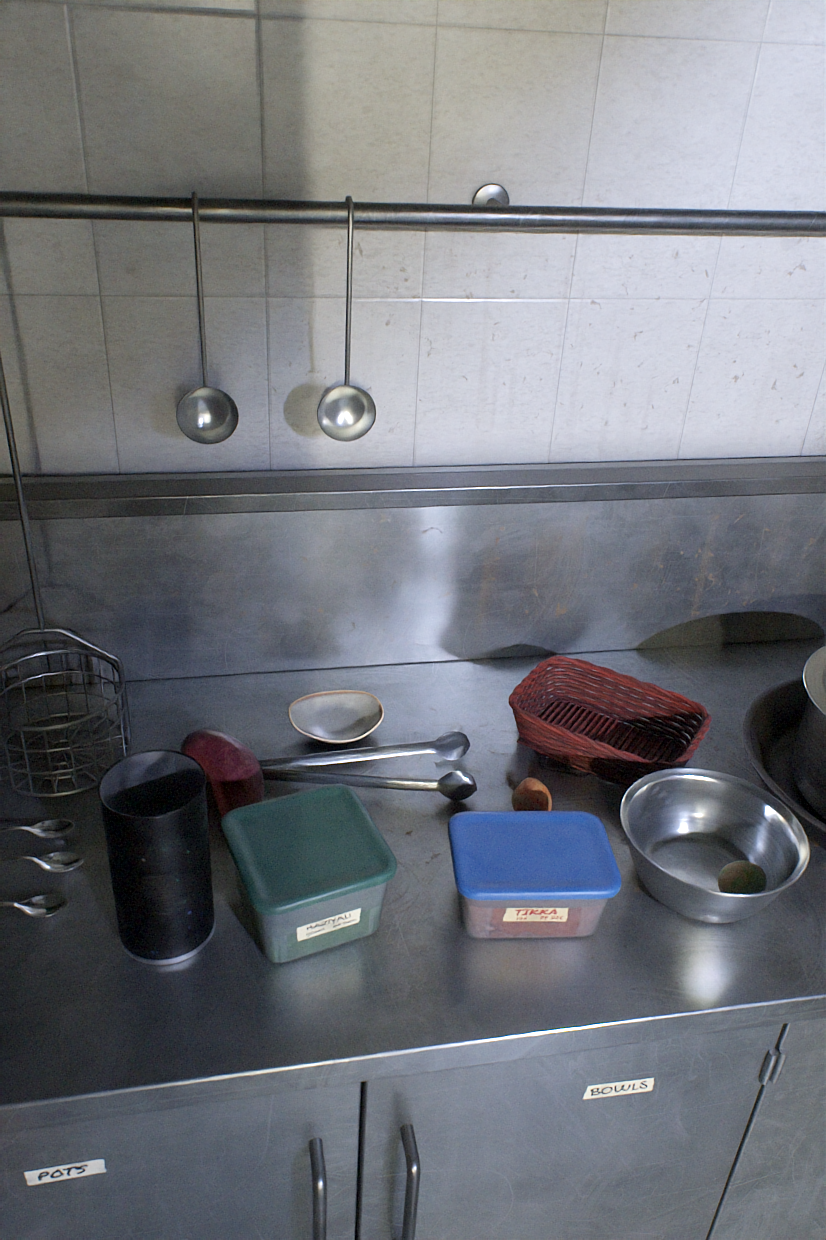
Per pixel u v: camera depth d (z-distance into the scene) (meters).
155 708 1.399
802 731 1.286
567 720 1.415
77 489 1.265
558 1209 1.169
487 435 1.403
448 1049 0.963
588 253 1.297
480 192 1.227
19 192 1.142
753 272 1.352
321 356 1.302
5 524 1.296
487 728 1.396
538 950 1.064
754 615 1.604
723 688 1.512
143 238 1.190
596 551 1.486
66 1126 0.928
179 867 0.966
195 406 1.227
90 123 1.120
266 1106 0.968
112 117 1.121
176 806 1.043
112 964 1.022
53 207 1.060
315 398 1.329
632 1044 1.028
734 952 1.075
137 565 1.360
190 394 1.209
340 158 1.185
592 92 1.200
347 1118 1.003
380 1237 1.128
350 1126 1.010
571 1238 1.209
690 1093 1.095
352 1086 0.978
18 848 1.156
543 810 1.210
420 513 1.399
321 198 1.204
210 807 1.230
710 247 1.324
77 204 1.063
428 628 1.501
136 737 1.341
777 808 1.160
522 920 1.052
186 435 1.215
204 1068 0.927
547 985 1.025
